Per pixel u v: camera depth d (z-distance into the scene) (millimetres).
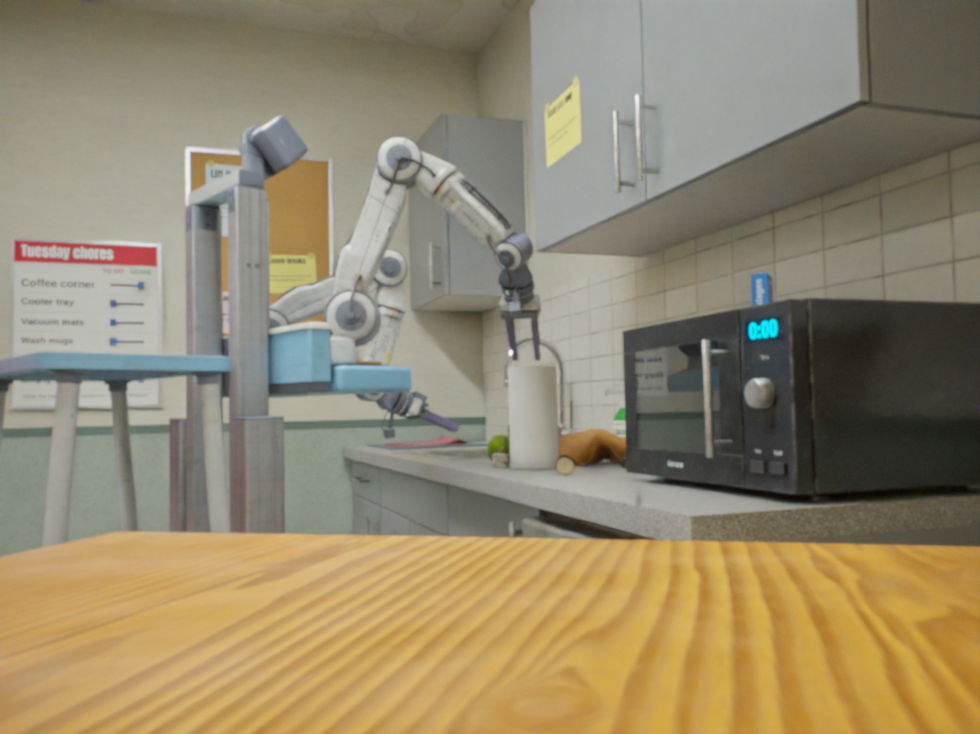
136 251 3221
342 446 3404
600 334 2623
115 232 3215
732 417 1276
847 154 1436
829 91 1238
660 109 1674
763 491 1334
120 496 1790
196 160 3314
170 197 3287
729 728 167
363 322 1670
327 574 334
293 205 3430
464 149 3116
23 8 3151
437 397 3603
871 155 1446
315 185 3464
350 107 3542
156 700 191
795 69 1306
